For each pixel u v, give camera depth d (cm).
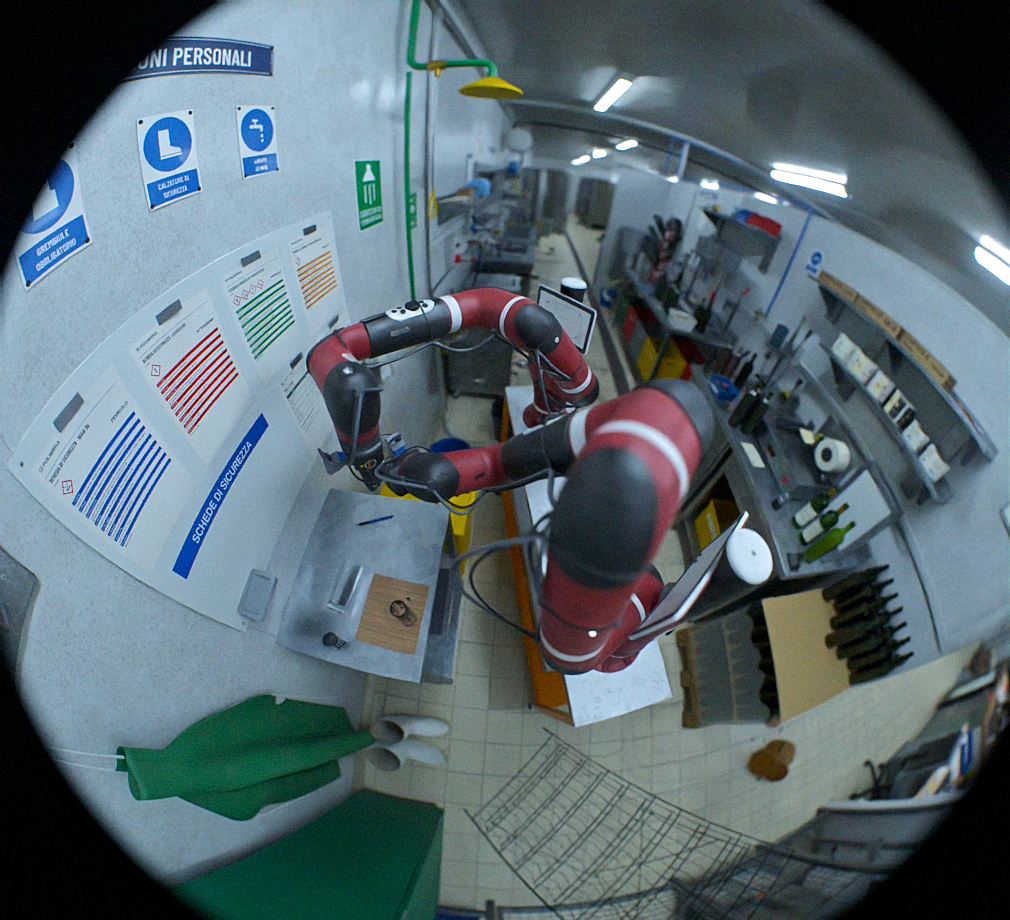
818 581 122.3
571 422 43.2
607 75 132.4
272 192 41.9
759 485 127.5
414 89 73.3
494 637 156.8
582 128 370.6
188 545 38.7
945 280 106.8
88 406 16.1
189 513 39.5
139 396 26.0
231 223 35.2
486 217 273.2
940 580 50.4
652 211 356.6
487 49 104.2
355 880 27.1
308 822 50.6
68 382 11.8
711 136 210.7
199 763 20.7
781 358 159.3
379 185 85.9
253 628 57.3
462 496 137.5
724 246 192.5
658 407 27.5
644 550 23.2
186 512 38.7
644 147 415.3
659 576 59.2
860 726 98.2
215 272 35.8
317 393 84.5
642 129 286.1
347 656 67.9
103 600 17.6
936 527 58.3
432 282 185.0
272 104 25.5
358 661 67.7
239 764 29.0
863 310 87.8
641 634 42.0
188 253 28.3
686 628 152.9
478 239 298.7
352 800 74.6
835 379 123.4
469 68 111.9
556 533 27.2
